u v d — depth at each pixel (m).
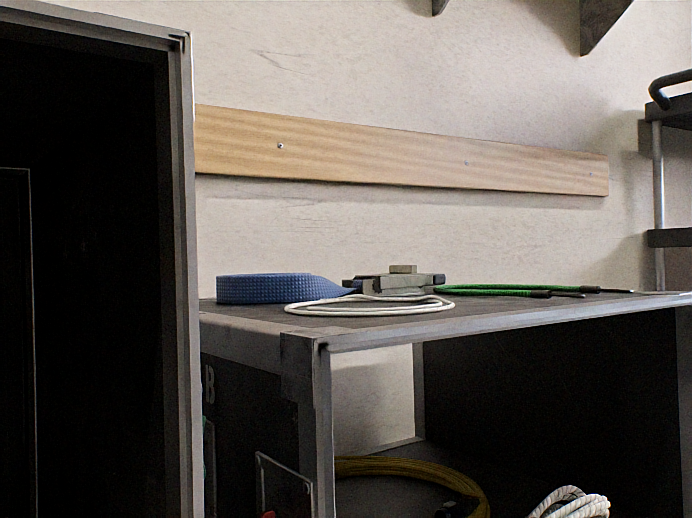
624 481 0.799
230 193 1.006
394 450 1.054
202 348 0.576
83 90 0.391
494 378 0.973
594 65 1.613
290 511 0.443
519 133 1.435
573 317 0.570
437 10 1.263
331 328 0.461
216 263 0.990
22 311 0.783
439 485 0.892
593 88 1.609
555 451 0.884
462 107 1.326
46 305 0.641
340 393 1.128
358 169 1.132
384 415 1.187
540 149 1.444
